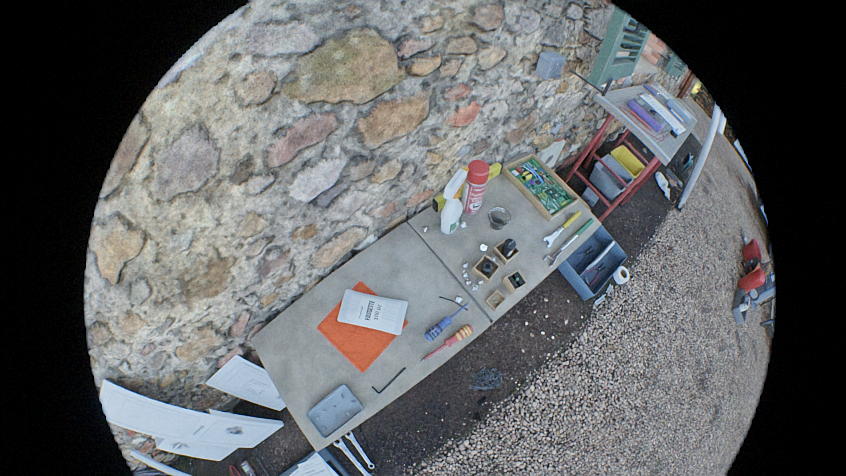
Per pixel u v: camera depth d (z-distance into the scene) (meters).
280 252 0.607
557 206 0.874
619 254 1.312
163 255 0.340
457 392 1.199
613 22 0.285
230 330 0.685
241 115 0.278
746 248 1.350
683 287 1.331
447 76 0.469
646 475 1.005
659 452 1.044
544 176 0.889
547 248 0.843
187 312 0.487
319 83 0.324
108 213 0.168
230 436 0.887
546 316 1.278
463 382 1.211
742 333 1.203
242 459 1.073
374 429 1.152
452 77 0.482
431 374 1.223
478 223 0.867
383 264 0.830
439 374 1.223
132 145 0.142
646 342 1.236
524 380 1.209
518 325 1.281
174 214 0.305
